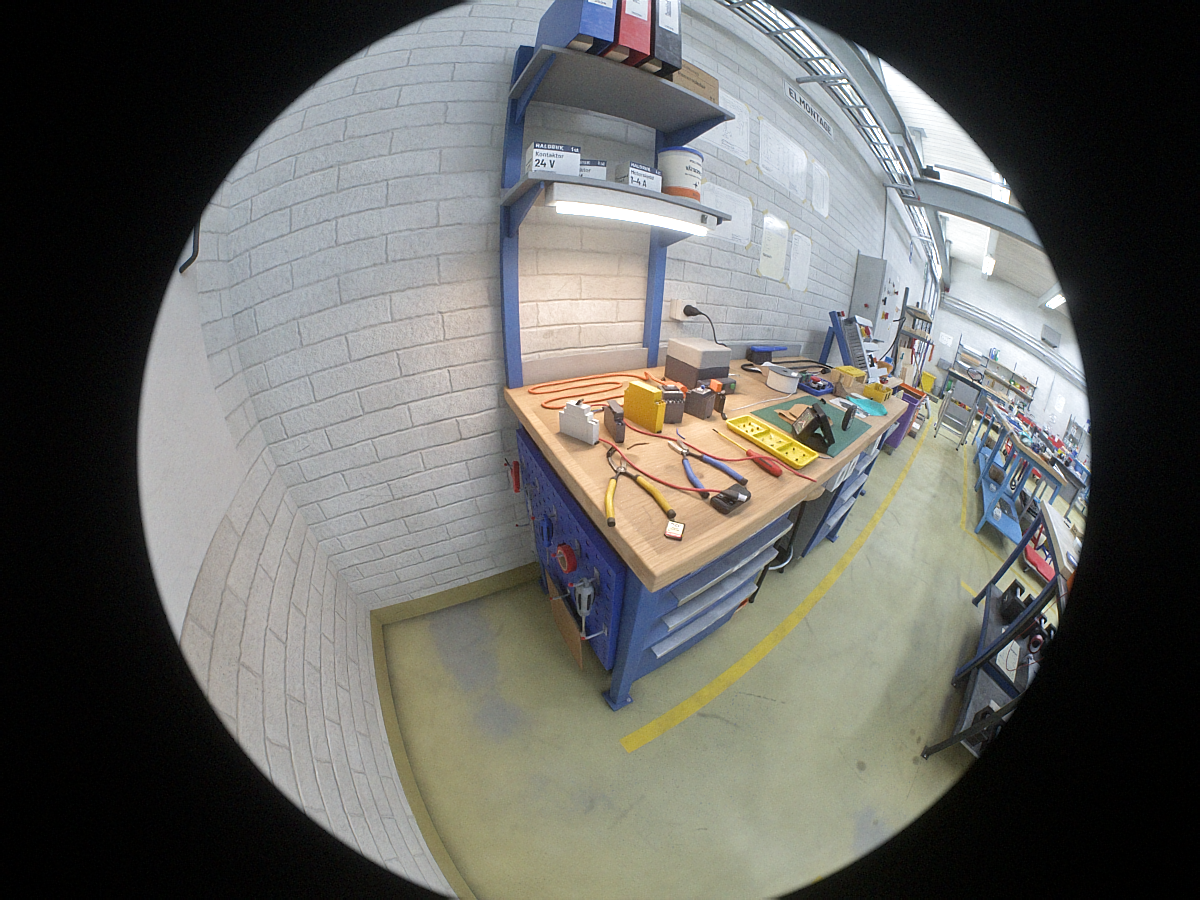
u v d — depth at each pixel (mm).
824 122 822
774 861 270
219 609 194
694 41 419
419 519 909
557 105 489
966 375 4731
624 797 569
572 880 283
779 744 677
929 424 3470
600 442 597
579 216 718
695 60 486
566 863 342
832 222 1240
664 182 575
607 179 687
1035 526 570
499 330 782
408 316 633
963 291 4036
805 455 586
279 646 330
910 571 1259
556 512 668
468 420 858
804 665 939
